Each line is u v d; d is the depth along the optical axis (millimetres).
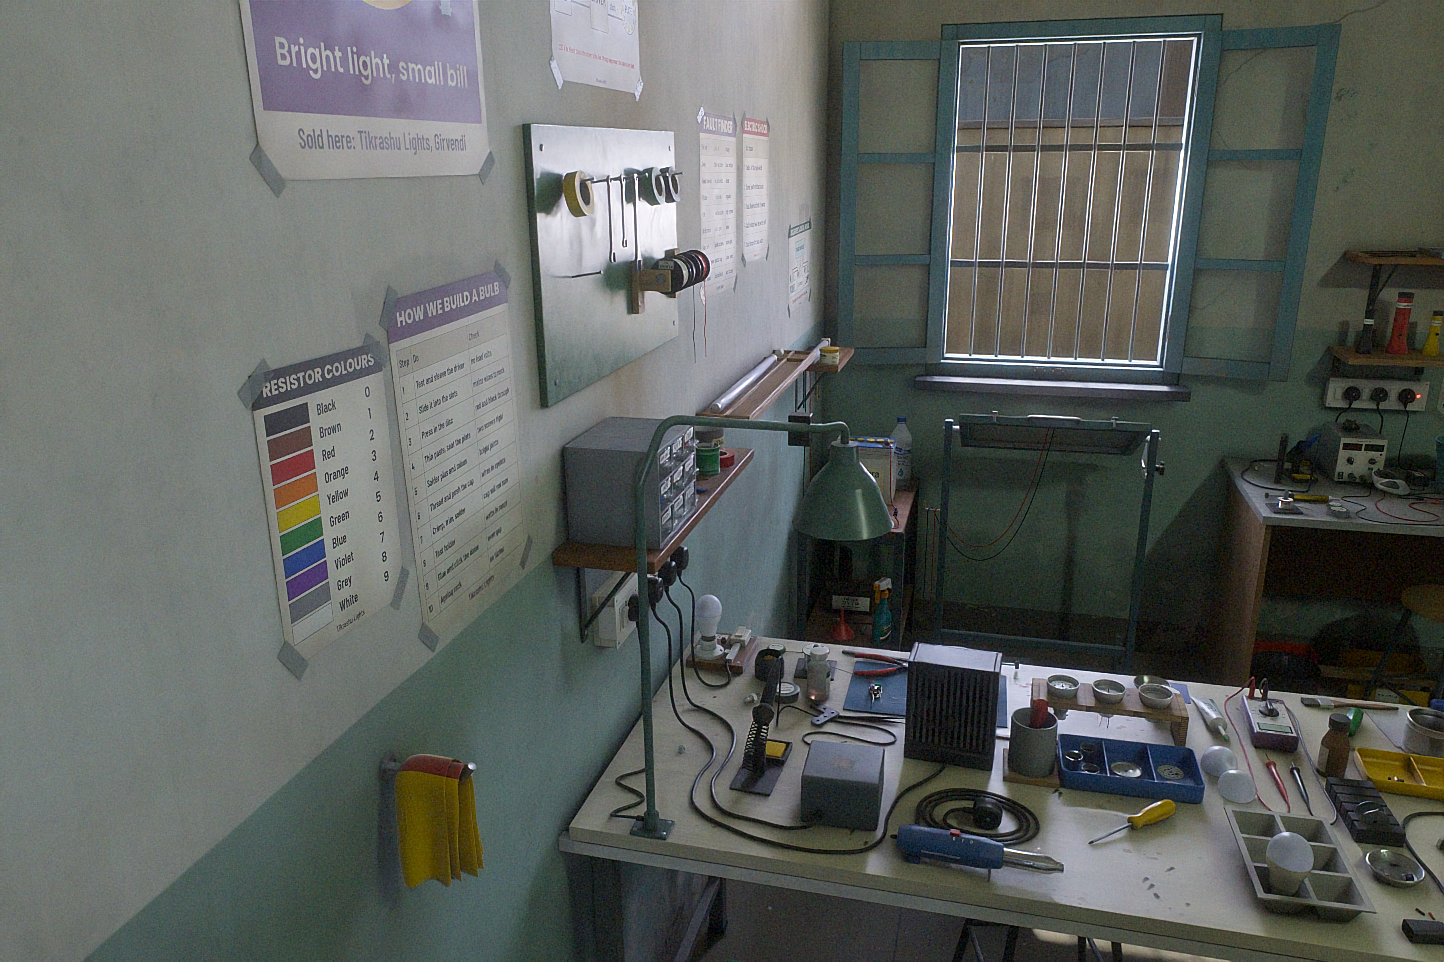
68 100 707
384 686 1132
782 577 3316
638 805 1678
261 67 884
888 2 3396
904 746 1794
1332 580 3528
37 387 699
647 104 1814
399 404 1123
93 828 768
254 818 941
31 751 713
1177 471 3602
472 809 1154
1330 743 1714
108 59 736
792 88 2967
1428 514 2967
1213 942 1408
